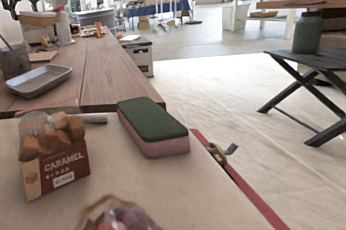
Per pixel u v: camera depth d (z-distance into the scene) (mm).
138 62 1978
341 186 883
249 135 1125
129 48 1960
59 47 1070
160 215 185
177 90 1663
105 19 2477
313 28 1070
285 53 1148
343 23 1522
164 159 237
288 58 1090
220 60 2222
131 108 296
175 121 255
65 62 728
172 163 231
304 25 1083
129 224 157
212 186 206
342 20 1519
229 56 2306
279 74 1766
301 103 1367
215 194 199
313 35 1076
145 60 1962
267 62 2032
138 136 248
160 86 1767
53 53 862
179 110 1383
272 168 945
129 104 307
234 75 1824
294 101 1394
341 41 1383
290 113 1283
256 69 1902
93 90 443
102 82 481
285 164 963
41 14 565
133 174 222
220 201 193
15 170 254
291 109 1318
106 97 400
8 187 233
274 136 1113
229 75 1833
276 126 1184
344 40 1371
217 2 9108
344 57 1029
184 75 1942
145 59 1959
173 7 4933
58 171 213
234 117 1270
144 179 216
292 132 1139
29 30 1231
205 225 178
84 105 382
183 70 2068
